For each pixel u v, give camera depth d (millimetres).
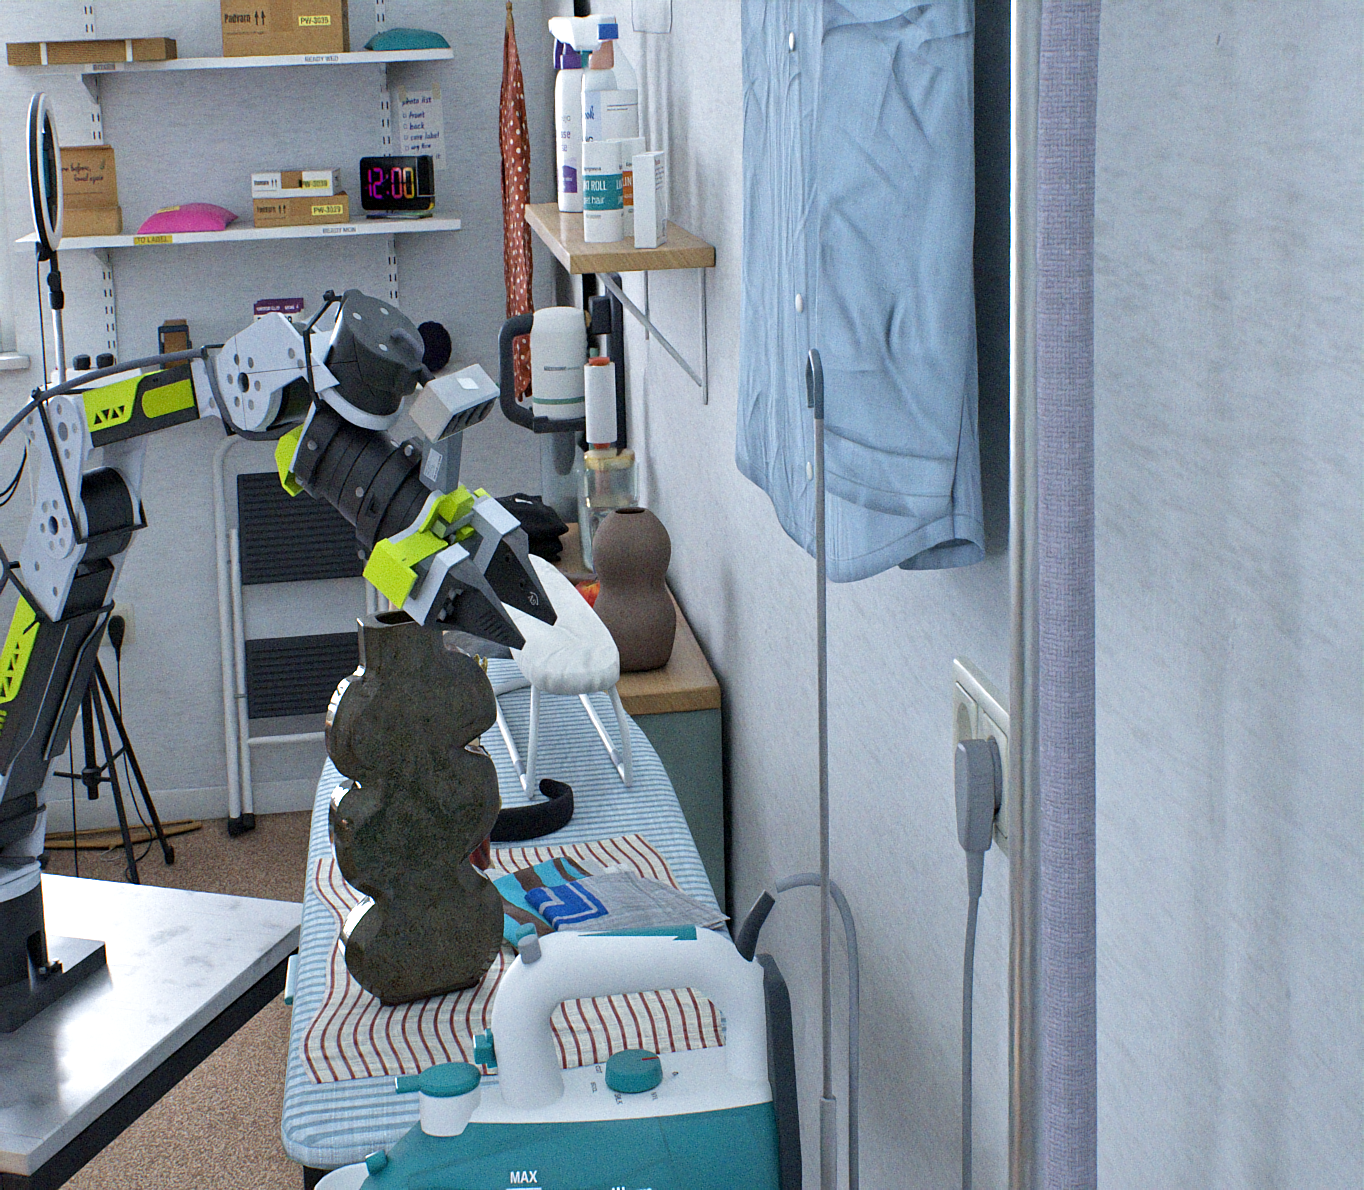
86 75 4560
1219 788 1010
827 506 1440
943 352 1228
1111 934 1181
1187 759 1051
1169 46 1031
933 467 1238
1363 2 824
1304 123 882
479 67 4836
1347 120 842
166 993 1775
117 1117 1635
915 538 1293
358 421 1421
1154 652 1091
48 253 4248
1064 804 827
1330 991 896
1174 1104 1092
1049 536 815
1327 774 889
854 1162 1329
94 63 4461
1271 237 921
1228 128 963
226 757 5011
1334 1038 894
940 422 1235
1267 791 953
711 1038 1499
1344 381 856
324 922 1729
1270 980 960
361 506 1438
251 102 4773
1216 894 1021
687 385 2841
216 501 4863
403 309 4900
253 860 4752
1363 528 845
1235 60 951
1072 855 830
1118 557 1140
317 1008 1574
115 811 4980
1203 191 996
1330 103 857
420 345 1420
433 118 4838
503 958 1645
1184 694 1051
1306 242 886
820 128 1222
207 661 4967
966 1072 1401
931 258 1217
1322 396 877
